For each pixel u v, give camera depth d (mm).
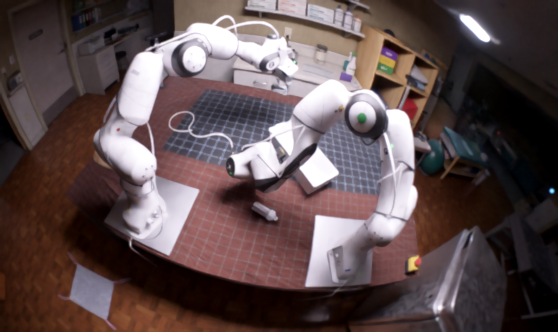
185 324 845
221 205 817
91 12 2351
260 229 732
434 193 1429
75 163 1883
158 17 4702
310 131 513
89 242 1237
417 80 1155
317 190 862
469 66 2300
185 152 1035
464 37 1894
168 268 1203
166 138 1108
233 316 919
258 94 1465
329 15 1347
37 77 1929
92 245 1223
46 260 933
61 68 2417
